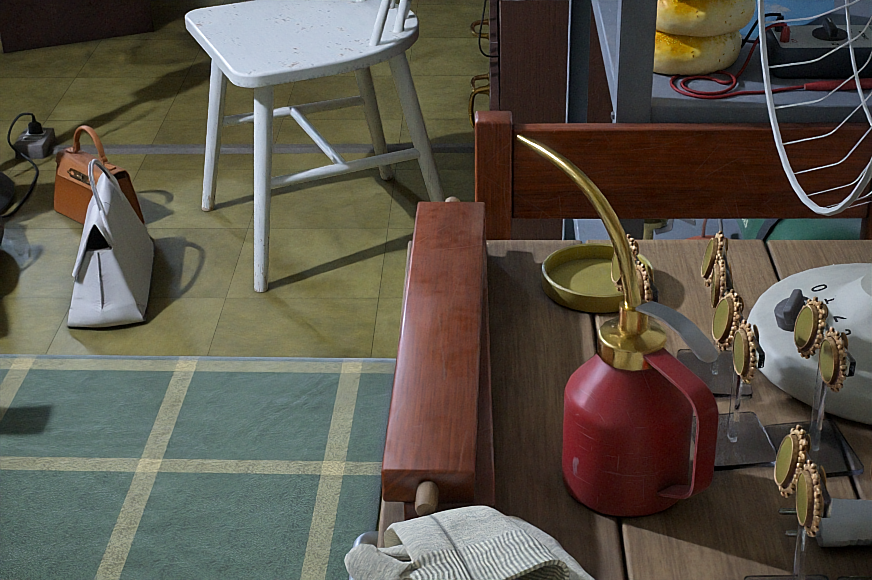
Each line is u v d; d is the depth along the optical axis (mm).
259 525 2180
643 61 1293
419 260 971
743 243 1079
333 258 2937
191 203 3174
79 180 3047
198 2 4411
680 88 1355
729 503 806
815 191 1320
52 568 2102
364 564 705
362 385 2514
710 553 769
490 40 3068
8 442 2382
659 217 1336
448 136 3474
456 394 828
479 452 815
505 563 705
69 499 2245
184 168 3337
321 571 2086
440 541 719
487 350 911
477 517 737
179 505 2227
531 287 1026
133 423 2424
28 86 3814
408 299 925
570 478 806
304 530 2168
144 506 2226
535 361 940
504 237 1341
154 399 2487
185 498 2242
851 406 866
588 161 1315
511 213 1334
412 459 773
